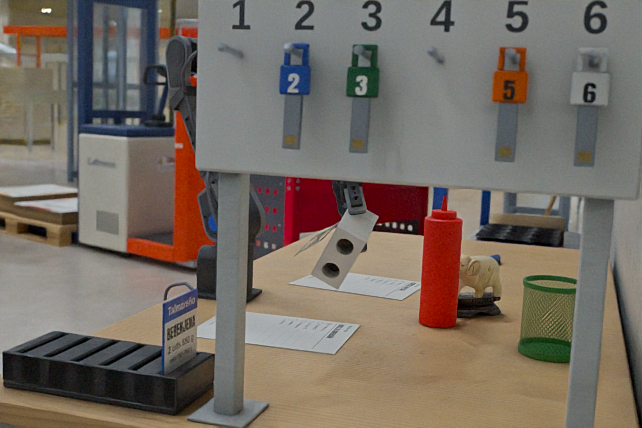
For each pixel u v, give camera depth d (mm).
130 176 5236
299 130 715
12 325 3744
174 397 817
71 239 5822
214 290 1310
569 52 664
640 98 652
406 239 1950
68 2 9521
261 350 1045
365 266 1609
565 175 676
